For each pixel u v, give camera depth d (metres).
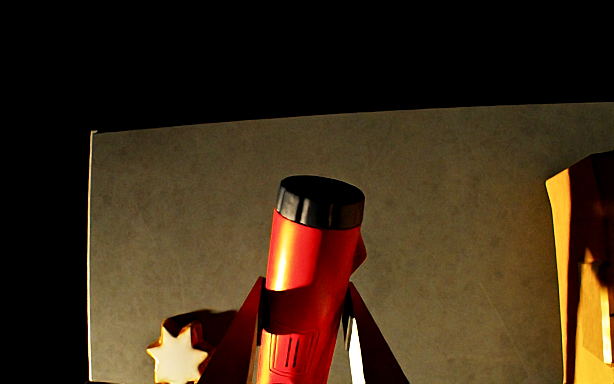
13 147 1.414
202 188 0.386
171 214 0.391
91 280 0.407
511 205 0.329
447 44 1.114
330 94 1.176
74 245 1.331
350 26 1.175
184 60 1.281
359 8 1.172
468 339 0.330
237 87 1.237
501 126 0.333
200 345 0.371
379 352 0.205
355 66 1.166
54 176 1.364
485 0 1.098
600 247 0.220
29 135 1.400
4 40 1.459
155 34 1.311
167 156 0.396
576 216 0.254
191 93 1.269
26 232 1.379
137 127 0.407
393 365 0.197
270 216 0.371
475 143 0.337
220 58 1.255
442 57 1.116
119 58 1.335
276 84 1.212
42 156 1.381
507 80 1.076
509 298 0.325
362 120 0.358
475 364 0.327
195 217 0.386
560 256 0.299
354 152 0.358
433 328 0.336
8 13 1.464
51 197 1.362
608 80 1.018
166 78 1.291
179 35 1.291
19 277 1.376
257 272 0.370
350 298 0.247
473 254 0.333
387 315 0.345
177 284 0.386
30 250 1.371
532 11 1.069
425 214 0.343
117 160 0.408
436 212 0.341
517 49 1.074
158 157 0.398
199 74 1.267
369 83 1.154
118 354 0.396
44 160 1.378
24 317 1.363
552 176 0.323
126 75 1.325
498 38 1.086
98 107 1.341
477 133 0.337
